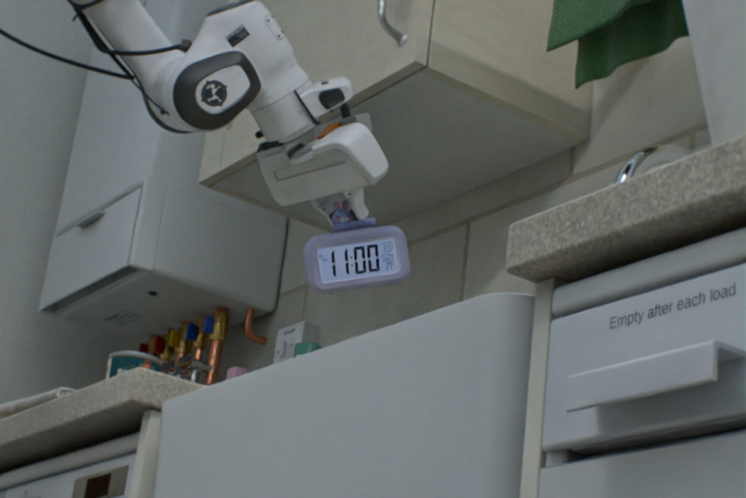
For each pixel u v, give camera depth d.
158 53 1.866
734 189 0.860
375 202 2.312
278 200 1.985
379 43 1.965
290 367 1.265
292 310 2.580
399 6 1.949
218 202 2.606
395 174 2.204
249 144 2.209
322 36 2.131
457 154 2.114
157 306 2.671
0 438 1.766
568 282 1.026
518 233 1.023
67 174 2.876
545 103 1.988
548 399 0.963
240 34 1.825
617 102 1.997
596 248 0.962
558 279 1.023
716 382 0.844
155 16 2.731
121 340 3.022
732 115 0.970
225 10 1.826
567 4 1.815
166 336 2.778
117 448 1.569
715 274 0.871
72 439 1.675
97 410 1.547
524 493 0.974
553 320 0.985
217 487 1.321
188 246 2.548
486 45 1.949
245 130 2.235
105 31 1.871
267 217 2.658
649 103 1.940
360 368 1.173
